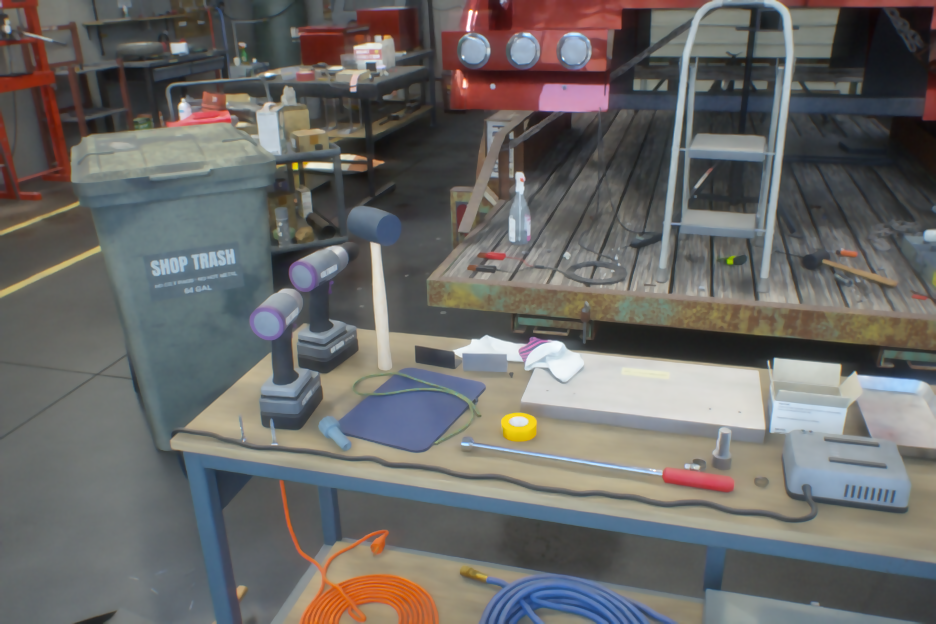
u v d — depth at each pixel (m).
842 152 4.617
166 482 2.645
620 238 3.343
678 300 2.696
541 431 1.389
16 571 2.255
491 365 1.597
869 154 4.555
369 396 1.509
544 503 1.224
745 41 8.781
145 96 8.044
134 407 3.116
